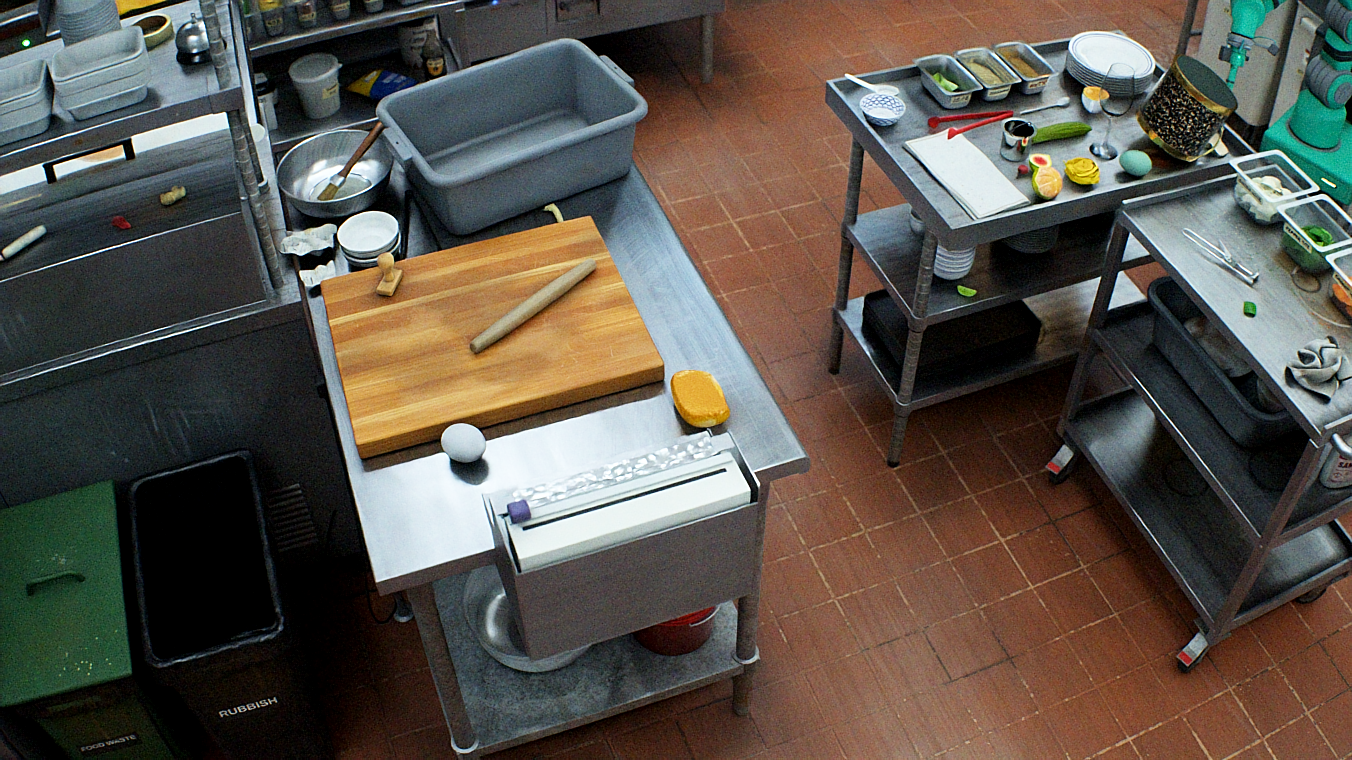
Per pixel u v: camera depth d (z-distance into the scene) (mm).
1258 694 2756
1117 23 4960
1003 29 4881
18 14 3317
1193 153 2761
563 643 1888
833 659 2866
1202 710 2734
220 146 2500
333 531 2834
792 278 3792
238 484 2550
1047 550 3078
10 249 2091
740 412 2152
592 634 1900
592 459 2078
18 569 2259
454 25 3972
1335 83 2906
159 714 2319
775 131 4336
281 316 2362
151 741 2312
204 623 2720
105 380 2300
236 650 2178
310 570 3032
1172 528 2868
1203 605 2709
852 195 3065
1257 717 2711
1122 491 2950
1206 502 2921
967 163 2767
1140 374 2780
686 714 2767
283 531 2767
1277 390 2290
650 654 2600
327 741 2588
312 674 2713
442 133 2652
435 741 2708
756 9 4950
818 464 3281
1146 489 2954
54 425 2319
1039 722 2735
